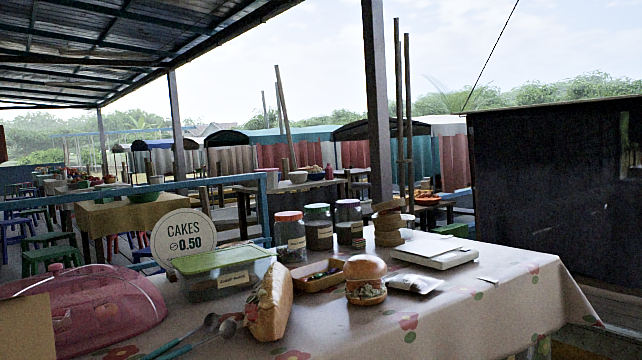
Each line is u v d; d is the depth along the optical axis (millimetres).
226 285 1147
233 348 864
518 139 3375
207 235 1378
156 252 1306
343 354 839
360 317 968
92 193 2296
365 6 3281
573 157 3062
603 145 2891
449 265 1239
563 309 1305
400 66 3730
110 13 5041
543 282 1251
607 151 2873
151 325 985
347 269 1033
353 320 956
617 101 2801
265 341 863
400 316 958
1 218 8633
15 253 5418
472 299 1068
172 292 1219
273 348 852
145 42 6662
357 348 859
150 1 4949
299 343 866
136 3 5039
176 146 7389
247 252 1249
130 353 872
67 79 9944
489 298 1106
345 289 1063
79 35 6380
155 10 5232
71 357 865
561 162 3134
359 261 1032
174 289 1243
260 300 860
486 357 1099
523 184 3387
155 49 7058
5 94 12220
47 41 6783
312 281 1216
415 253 1308
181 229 1338
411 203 3822
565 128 3087
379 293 1027
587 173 2994
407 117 3760
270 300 849
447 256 1273
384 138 3367
